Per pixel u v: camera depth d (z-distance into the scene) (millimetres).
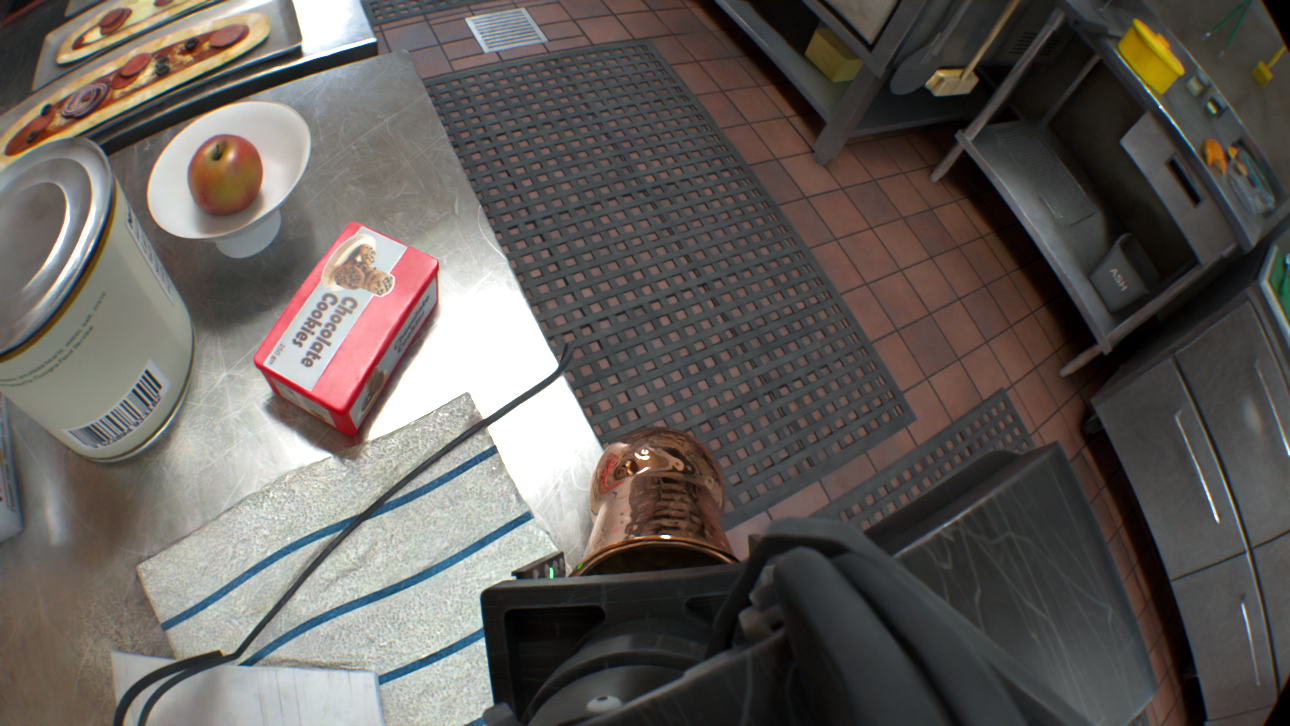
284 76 569
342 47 583
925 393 1693
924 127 2263
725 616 89
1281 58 1028
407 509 412
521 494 434
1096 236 1877
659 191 1787
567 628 204
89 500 348
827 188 1950
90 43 517
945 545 88
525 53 1942
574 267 1613
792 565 72
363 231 438
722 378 1573
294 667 347
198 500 376
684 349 1586
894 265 1873
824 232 1860
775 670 73
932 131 2260
